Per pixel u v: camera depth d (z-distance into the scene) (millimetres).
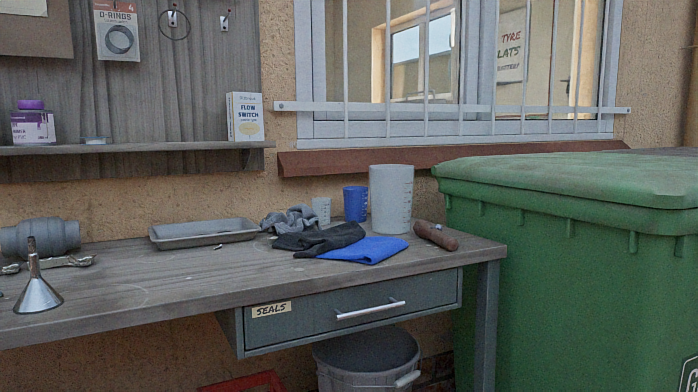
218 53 1122
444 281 947
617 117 1883
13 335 606
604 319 863
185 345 1199
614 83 1846
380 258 874
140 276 811
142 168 1079
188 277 803
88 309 665
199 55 1103
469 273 1201
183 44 1084
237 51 1142
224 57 1130
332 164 1268
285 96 1233
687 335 842
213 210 1186
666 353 819
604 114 1859
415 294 917
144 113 1065
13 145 917
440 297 948
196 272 831
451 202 1228
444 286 949
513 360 1097
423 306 931
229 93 1093
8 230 884
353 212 1239
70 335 637
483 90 1542
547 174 930
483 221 1126
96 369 1109
